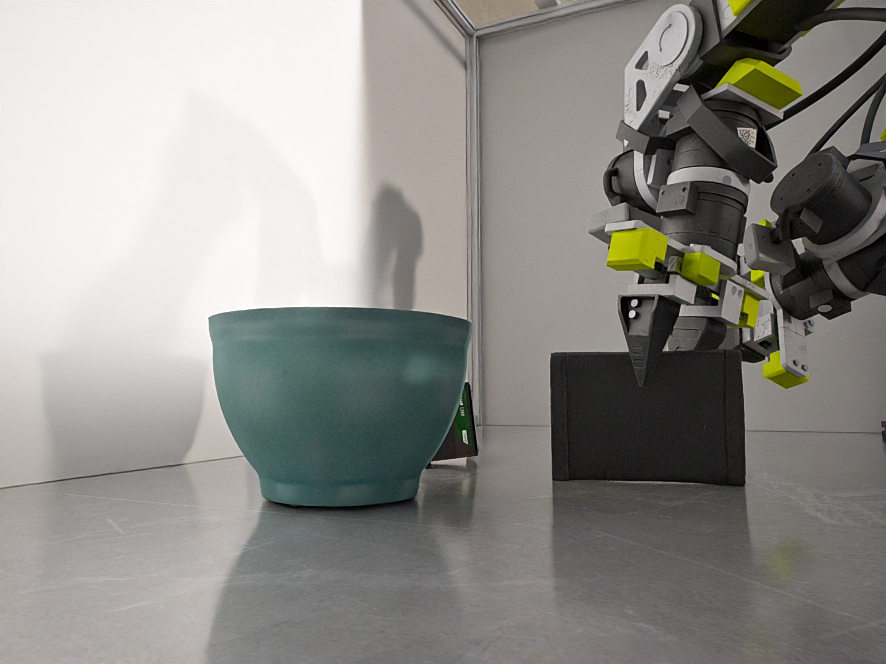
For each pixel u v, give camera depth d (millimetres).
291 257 707
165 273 551
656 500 379
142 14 537
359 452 339
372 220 865
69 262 471
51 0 464
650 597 205
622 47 1079
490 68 1184
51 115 462
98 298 492
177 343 560
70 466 465
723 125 425
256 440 346
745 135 440
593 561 248
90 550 263
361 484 350
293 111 719
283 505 367
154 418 535
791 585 215
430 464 531
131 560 249
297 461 341
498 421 1124
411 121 979
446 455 576
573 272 1086
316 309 324
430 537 289
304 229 730
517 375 1115
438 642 170
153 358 536
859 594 204
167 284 553
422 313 342
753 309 487
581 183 1092
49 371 454
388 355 333
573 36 1118
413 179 977
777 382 553
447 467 540
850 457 590
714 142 432
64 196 469
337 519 329
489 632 177
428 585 219
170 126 561
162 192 551
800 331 558
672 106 498
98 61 498
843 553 254
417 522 322
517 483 450
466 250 1152
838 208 472
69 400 467
